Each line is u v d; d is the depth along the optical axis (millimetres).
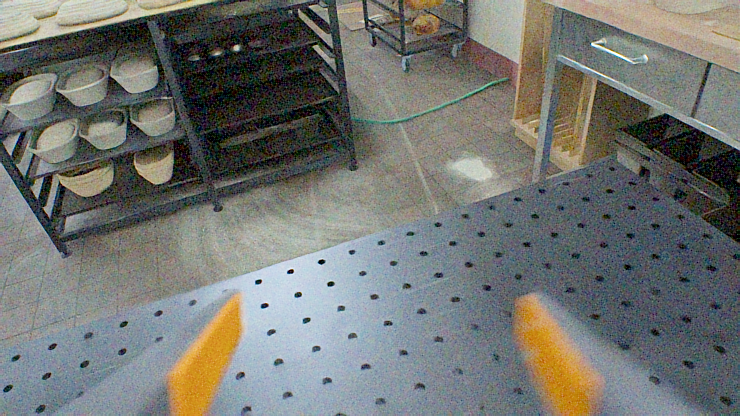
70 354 654
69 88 1772
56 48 1762
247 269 1831
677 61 1100
